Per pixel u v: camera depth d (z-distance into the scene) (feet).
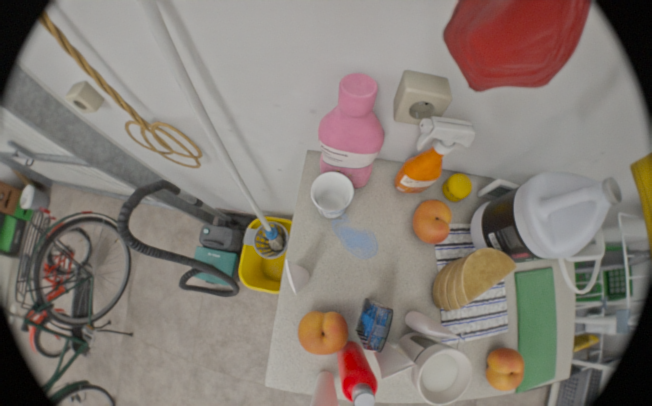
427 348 0.891
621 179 1.051
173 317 3.827
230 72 1.056
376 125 1.009
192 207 3.718
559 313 1.200
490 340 1.199
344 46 0.849
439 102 0.883
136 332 3.670
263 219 2.735
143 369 3.388
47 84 1.017
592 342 1.779
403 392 1.125
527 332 1.170
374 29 0.749
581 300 2.738
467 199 1.560
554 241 0.797
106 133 1.813
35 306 1.836
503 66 0.282
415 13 0.647
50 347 3.242
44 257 2.077
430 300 1.326
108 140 1.866
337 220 1.527
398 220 1.519
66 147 1.409
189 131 1.676
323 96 1.166
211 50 0.917
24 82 0.801
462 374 0.798
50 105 1.116
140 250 1.935
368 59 0.893
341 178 1.359
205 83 1.142
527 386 1.019
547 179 0.889
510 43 0.242
